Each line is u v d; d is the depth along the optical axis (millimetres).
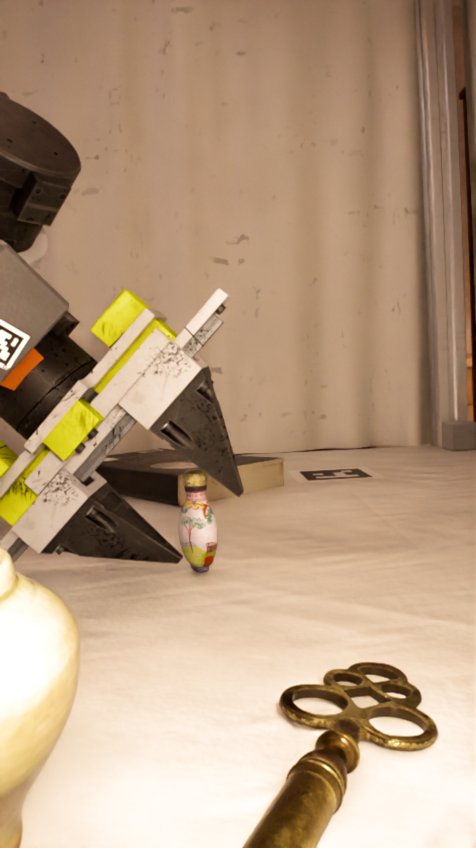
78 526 345
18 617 131
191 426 340
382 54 904
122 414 343
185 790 164
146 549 359
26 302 215
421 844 140
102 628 279
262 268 905
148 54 895
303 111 895
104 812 156
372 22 899
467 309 3182
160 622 284
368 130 906
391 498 542
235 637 263
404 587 315
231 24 891
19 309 215
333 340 927
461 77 3105
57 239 895
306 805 136
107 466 625
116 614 296
